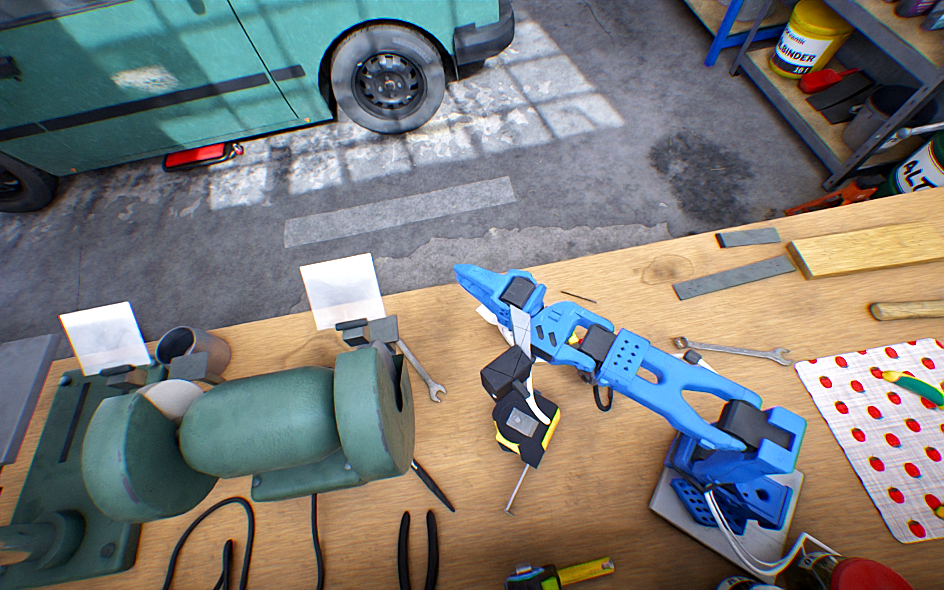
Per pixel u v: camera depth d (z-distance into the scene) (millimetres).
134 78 1739
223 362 686
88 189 2381
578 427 581
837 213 695
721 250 688
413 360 657
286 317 733
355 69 1905
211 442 437
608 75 2290
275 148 2349
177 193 2264
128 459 416
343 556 540
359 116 2108
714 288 652
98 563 546
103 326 1880
